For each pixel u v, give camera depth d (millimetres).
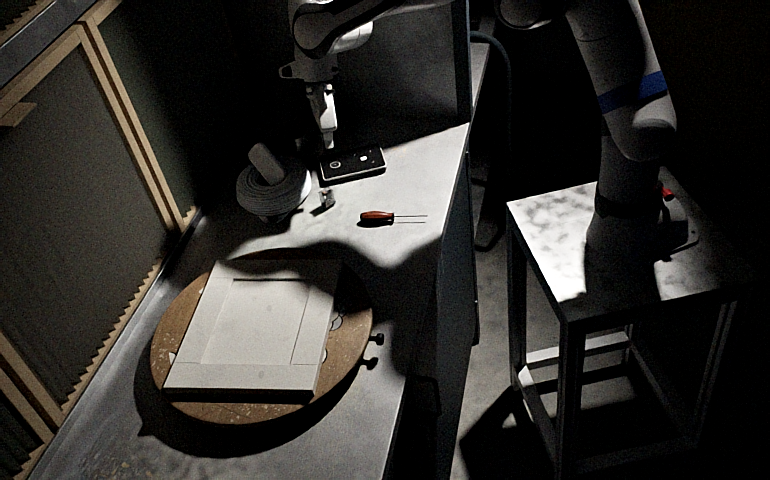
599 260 1564
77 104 1259
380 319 1356
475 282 2180
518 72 2435
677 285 1489
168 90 1532
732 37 2428
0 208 1119
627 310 1463
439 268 1573
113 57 1357
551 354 2130
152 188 1470
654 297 1474
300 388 1193
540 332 2366
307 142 1751
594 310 1468
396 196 1613
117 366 1362
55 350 1257
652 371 2049
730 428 2056
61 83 1232
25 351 1197
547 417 1984
